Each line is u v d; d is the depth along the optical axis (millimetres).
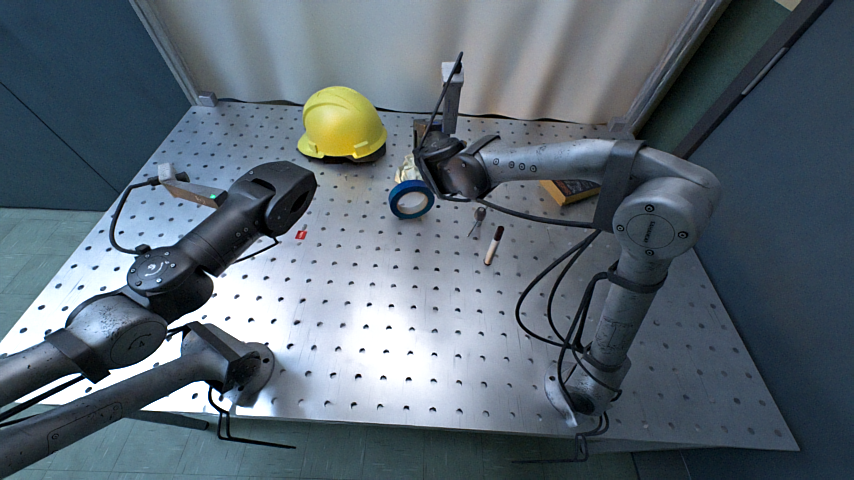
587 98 1057
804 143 716
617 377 495
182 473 1153
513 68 1006
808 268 698
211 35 968
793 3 761
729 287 870
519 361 649
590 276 770
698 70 1014
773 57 774
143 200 856
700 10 807
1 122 1336
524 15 886
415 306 713
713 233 924
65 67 1136
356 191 902
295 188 472
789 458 718
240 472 1160
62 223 1758
